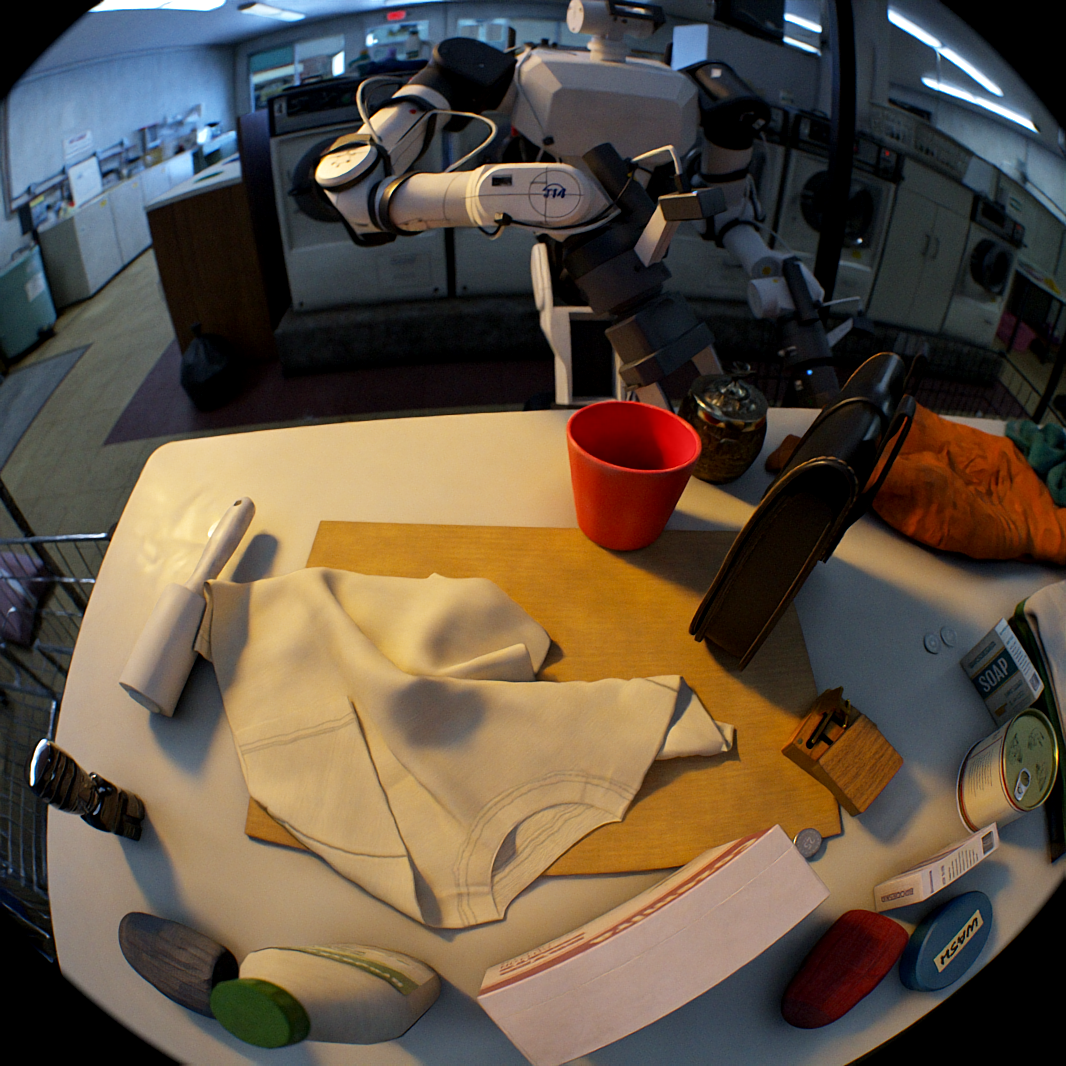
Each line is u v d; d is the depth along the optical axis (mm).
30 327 2639
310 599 401
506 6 6141
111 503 1670
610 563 464
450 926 256
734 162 749
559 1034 137
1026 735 252
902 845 267
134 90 3558
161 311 2892
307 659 384
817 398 731
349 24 6000
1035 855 197
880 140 1642
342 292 2092
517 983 159
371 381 2174
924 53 2614
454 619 397
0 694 975
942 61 2488
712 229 897
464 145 1706
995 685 328
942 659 383
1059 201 2999
